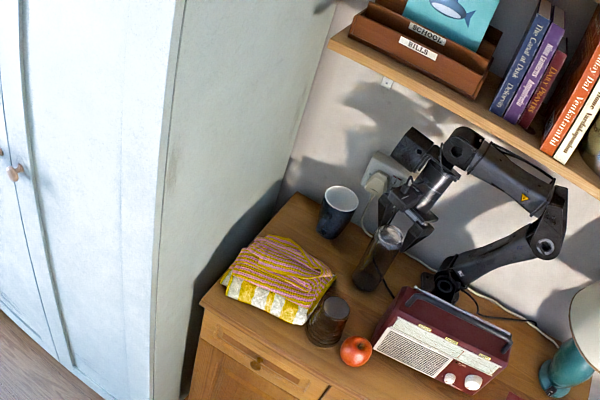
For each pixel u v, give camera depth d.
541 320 1.239
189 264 1.057
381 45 0.889
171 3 0.558
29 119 0.855
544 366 1.130
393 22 0.894
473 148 0.928
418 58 0.868
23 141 0.892
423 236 1.054
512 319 1.232
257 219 1.364
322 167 1.324
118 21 0.622
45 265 1.153
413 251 1.329
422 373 1.076
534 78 0.780
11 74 0.798
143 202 0.793
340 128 1.233
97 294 1.097
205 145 0.833
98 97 0.723
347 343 1.037
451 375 1.020
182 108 0.700
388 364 1.076
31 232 1.093
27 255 1.186
